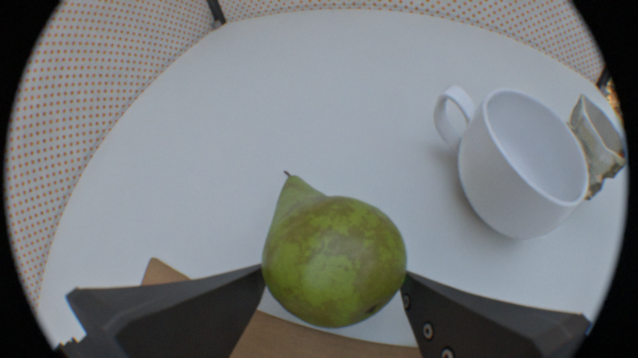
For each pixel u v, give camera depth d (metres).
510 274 0.094
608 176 0.057
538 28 0.196
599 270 0.060
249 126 0.197
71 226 0.181
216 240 0.141
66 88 0.173
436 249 0.115
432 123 0.165
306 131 0.180
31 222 0.135
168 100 0.269
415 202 0.133
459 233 0.117
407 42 0.245
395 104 0.182
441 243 0.116
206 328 0.053
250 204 0.152
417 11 0.309
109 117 0.276
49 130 0.161
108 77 0.248
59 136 0.184
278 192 0.154
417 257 0.115
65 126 0.192
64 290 0.128
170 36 0.341
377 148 0.160
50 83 0.138
